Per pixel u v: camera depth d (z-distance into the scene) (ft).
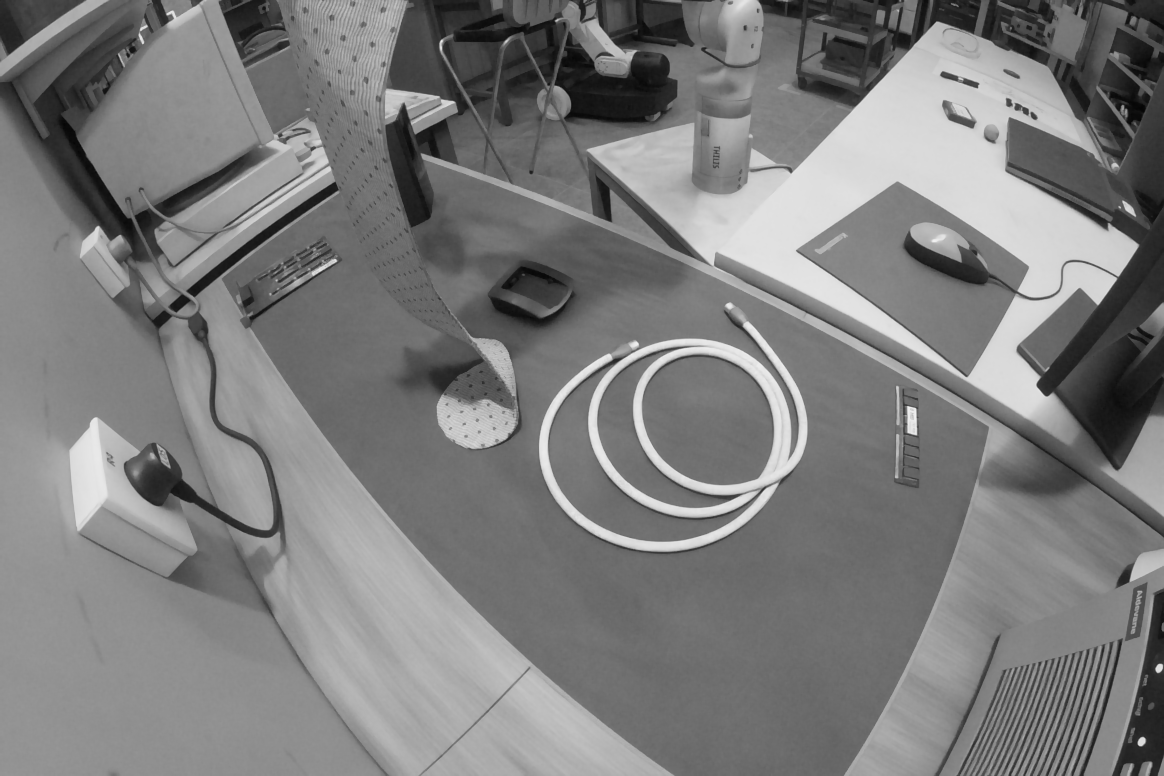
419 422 1.428
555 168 6.829
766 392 1.354
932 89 2.896
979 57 3.885
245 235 2.217
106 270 1.407
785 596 1.008
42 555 0.397
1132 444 0.935
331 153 0.916
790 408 1.333
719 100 2.077
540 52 9.322
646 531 1.158
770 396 1.339
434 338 1.645
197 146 1.898
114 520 0.589
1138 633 0.356
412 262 1.068
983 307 1.411
